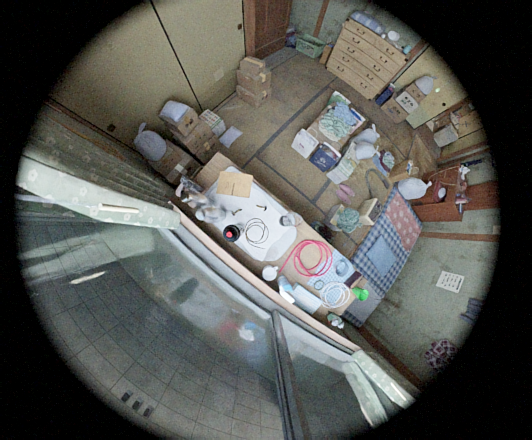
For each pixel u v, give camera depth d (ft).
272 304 2.243
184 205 2.896
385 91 4.738
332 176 5.170
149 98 2.917
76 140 0.742
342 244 5.311
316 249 2.880
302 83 5.655
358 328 4.957
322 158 4.714
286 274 2.851
